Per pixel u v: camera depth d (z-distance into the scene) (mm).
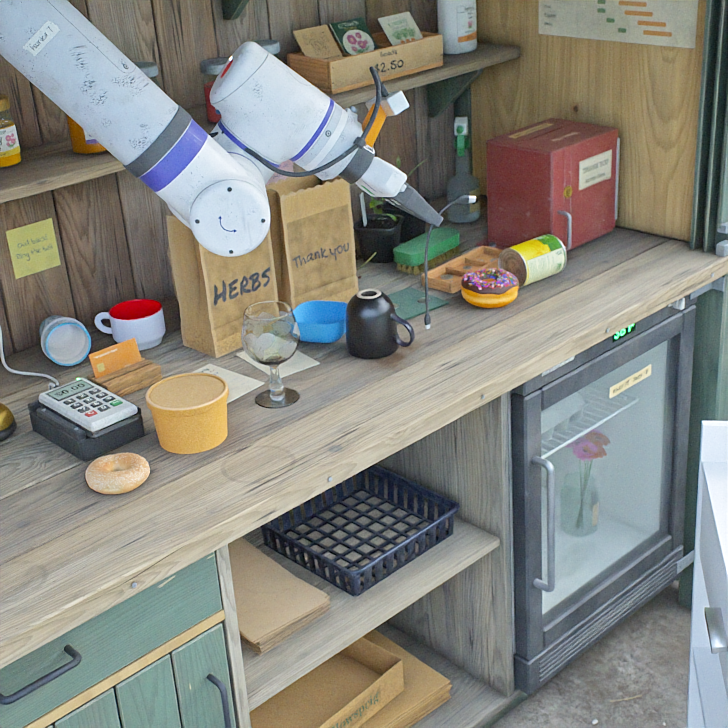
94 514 1565
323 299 2119
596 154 2286
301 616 1911
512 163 2274
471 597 2243
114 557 1470
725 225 2218
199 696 1686
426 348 1964
